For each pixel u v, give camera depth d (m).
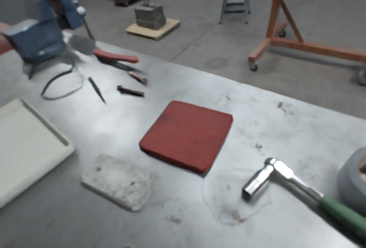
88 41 0.873
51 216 0.389
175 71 0.644
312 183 0.366
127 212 0.375
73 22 0.877
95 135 0.511
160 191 0.394
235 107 0.511
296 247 0.308
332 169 0.378
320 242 0.308
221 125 0.459
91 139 0.504
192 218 0.354
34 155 0.488
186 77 0.616
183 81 0.606
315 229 0.320
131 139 0.487
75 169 0.452
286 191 0.363
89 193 0.410
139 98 0.581
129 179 0.405
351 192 0.322
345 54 1.824
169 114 0.501
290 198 0.354
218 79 0.591
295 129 0.446
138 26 3.016
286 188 0.366
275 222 0.333
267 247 0.313
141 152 0.459
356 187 0.310
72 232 0.364
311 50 1.963
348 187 0.326
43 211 0.397
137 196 0.379
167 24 2.930
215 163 0.418
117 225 0.362
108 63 0.730
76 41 0.889
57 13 0.872
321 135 0.428
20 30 0.751
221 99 0.536
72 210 0.391
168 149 0.435
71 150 0.473
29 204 0.411
